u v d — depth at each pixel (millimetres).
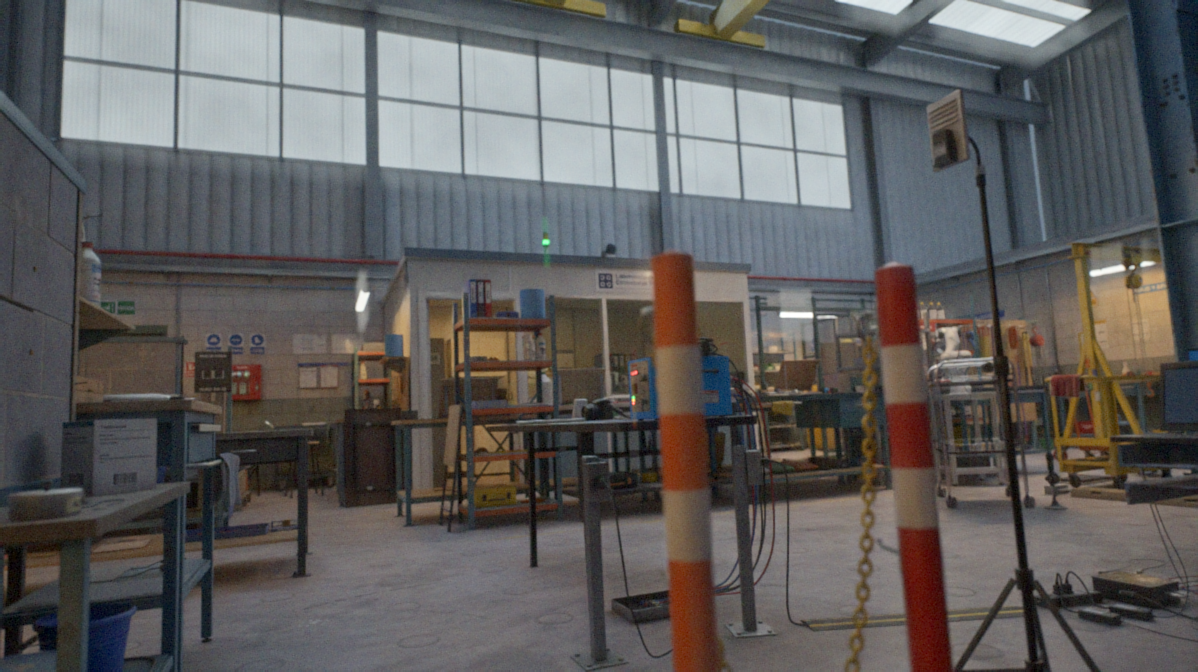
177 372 5160
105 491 1652
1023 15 13629
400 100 10444
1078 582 2750
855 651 839
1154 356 9158
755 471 2372
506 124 11122
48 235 1728
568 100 11596
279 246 9577
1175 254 5675
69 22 8981
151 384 5076
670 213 11778
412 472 6979
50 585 2182
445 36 10892
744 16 11688
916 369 839
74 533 1147
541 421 3360
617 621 2521
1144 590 2390
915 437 830
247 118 9661
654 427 2356
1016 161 15662
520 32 10881
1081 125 14937
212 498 2373
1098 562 3060
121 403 1965
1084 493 4973
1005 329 9460
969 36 14463
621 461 7838
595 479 2108
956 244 14667
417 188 10438
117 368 5009
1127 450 2099
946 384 4855
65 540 1157
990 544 3545
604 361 7921
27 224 1608
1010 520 4210
